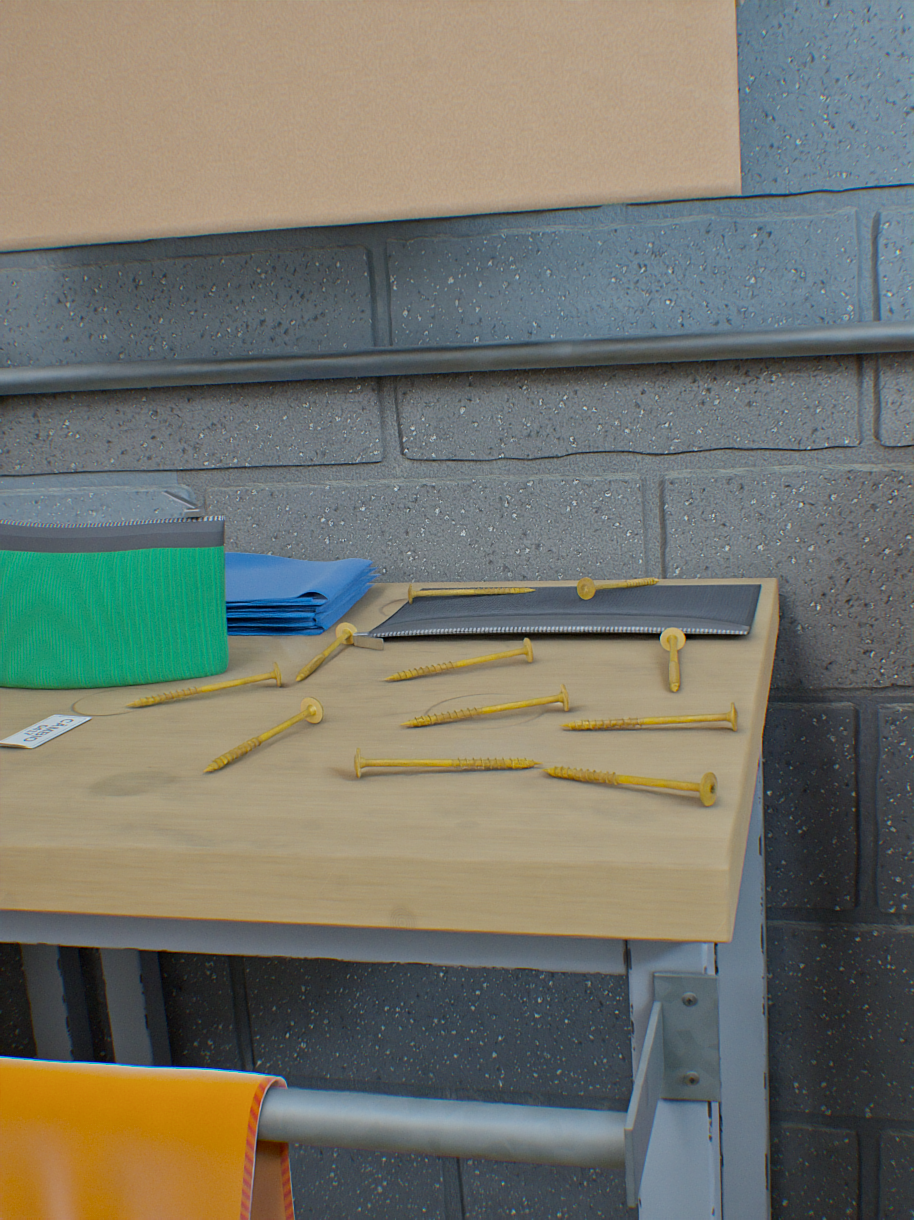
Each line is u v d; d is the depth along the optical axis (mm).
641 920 710
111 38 1090
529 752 864
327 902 747
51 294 1343
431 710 953
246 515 1351
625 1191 1428
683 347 1193
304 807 803
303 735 922
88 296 1335
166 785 851
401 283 1267
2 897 793
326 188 1080
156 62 1087
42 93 1112
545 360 1222
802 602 1252
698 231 1200
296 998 1462
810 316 1196
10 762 910
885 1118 1350
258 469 1341
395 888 737
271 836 767
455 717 922
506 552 1302
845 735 1271
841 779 1281
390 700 980
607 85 1018
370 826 771
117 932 830
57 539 1067
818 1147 1369
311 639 1146
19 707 1022
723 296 1208
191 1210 721
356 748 892
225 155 1092
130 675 1050
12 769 897
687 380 1231
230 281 1301
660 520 1267
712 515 1252
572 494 1277
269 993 1467
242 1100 707
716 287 1207
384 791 819
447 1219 1484
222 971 1473
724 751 843
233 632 1174
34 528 1077
